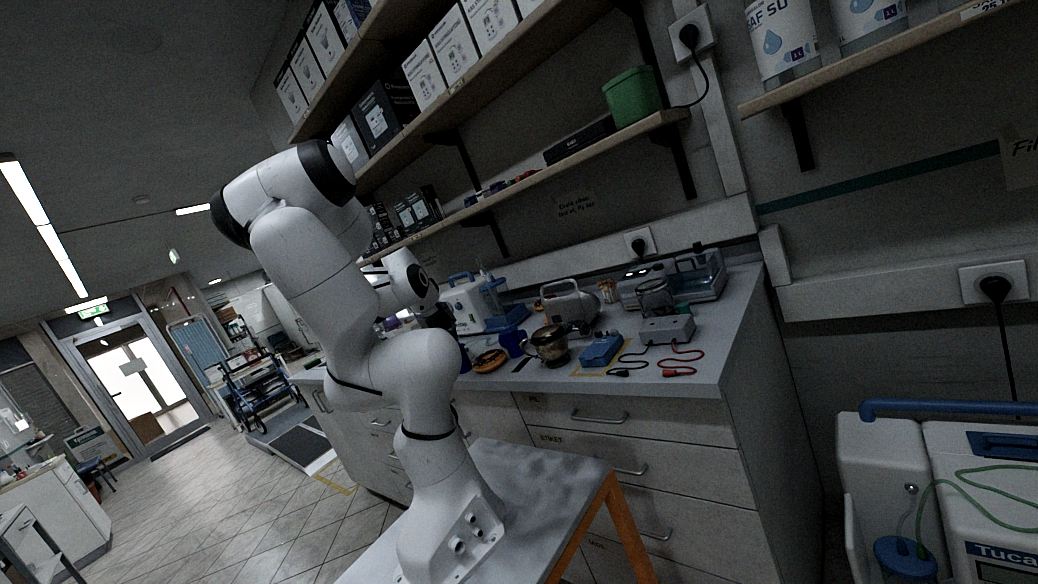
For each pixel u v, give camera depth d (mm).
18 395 7378
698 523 801
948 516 585
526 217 1475
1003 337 774
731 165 957
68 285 4699
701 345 743
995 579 552
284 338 10612
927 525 690
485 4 1045
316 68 1561
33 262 3561
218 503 3253
